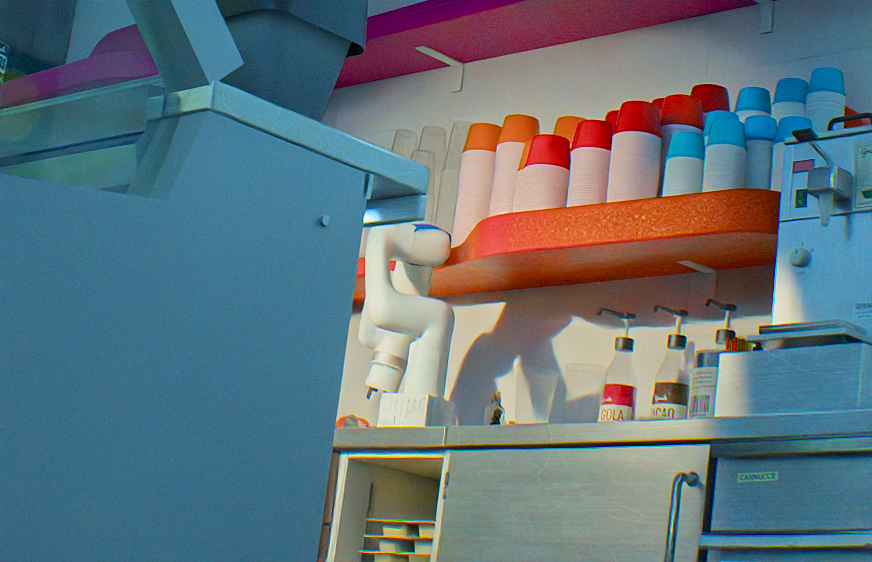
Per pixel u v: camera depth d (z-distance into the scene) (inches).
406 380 147.99
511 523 130.98
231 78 72.31
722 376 124.45
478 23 172.51
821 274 127.04
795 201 130.73
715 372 127.58
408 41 179.48
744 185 142.50
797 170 131.57
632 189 143.85
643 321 156.70
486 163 167.29
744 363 123.51
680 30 164.79
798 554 113.11
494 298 169.99
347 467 146.16
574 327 161.98
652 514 122.45
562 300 164.05
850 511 111.53
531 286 166.35
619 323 158.51
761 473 117.40
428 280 159.22
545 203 150.12
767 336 123.62
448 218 177.77
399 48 181.65
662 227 139.53
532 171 151.63
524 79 176.77
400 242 154.26
